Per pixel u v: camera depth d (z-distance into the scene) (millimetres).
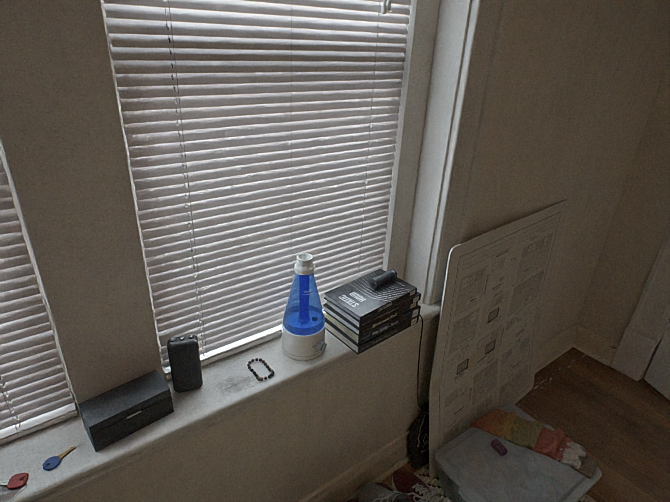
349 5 929
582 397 1985
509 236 1449
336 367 1184
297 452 1258
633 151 1889
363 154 1111
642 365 2058
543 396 1981
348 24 948
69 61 668
